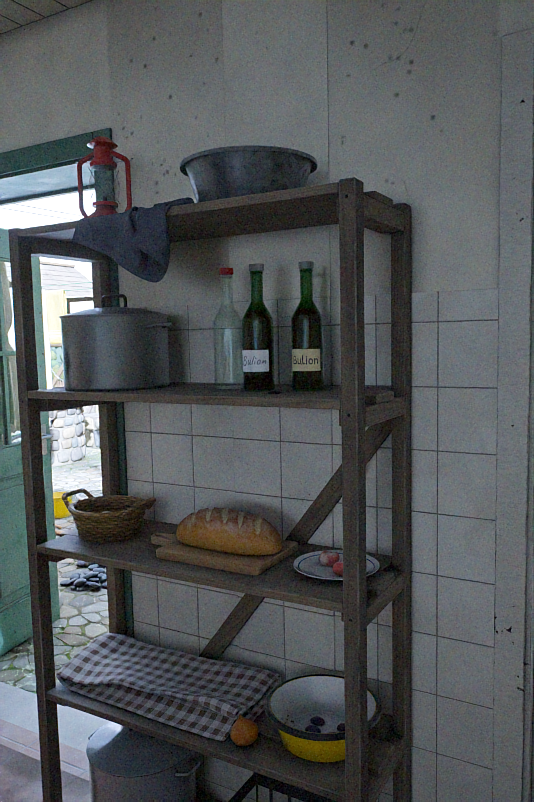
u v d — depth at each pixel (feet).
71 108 6.766
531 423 4.882
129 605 7.004
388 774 5.082
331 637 5.864
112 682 5.944
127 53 6.351
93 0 6.489
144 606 6.954
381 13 5.123
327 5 5.329
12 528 10.825
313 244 5.590
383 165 5.234
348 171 5.381
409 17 5.023
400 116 5.130
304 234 5.621
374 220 4.517
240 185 4.757
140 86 6.314
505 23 4.700
